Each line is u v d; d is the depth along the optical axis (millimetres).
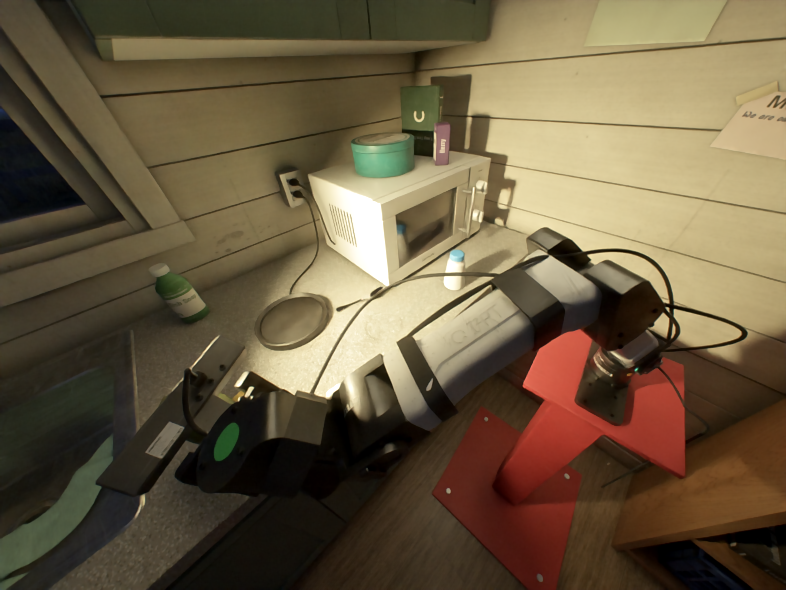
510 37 706
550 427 617
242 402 197
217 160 683
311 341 604
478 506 1013
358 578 894
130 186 581
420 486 1083
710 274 630
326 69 764
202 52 492
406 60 927
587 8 577
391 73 912
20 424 535
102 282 632
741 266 586
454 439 1213
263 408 183
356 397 224
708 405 763
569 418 559
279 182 795
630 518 902
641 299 190
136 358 598
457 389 213
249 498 382
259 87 675
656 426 425
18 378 570
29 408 536
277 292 755
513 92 762
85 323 643
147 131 574
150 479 192
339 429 227
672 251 665
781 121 466
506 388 1389
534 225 902
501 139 850
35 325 586
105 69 501
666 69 536
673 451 397
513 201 919
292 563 737
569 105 680
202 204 702
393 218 605
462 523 978
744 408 703
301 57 709
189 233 694
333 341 600
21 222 533
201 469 174
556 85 681
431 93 724
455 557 918
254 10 383
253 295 751
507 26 699
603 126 650
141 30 322
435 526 985
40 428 559
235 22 375
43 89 465
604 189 708
